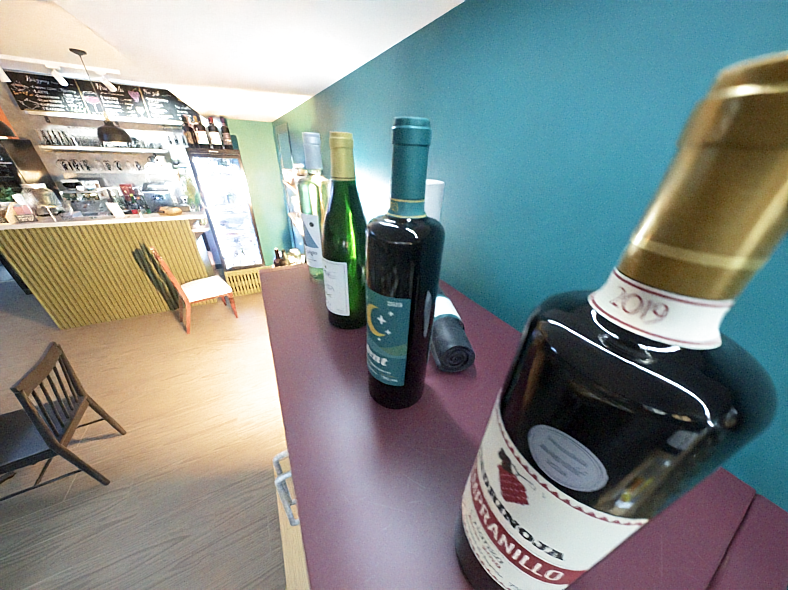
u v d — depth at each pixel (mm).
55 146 3211
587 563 120
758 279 267
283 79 1170
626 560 203
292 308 497
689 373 75
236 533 1428
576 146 387
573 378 87
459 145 592
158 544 1375
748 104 59
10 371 2324
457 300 553
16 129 3148
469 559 179
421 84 664
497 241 552
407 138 190
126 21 667
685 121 289
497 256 560
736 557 207
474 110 536
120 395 2159
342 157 336
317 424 291
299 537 876
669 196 76
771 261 258
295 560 827
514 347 424
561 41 377
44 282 2626
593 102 359
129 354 2572
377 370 288
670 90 294
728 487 253
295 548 852
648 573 197
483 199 562
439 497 234
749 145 61
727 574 198
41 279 2606
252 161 3468
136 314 3104
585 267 410
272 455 1795
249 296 3655
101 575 1269
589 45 350
